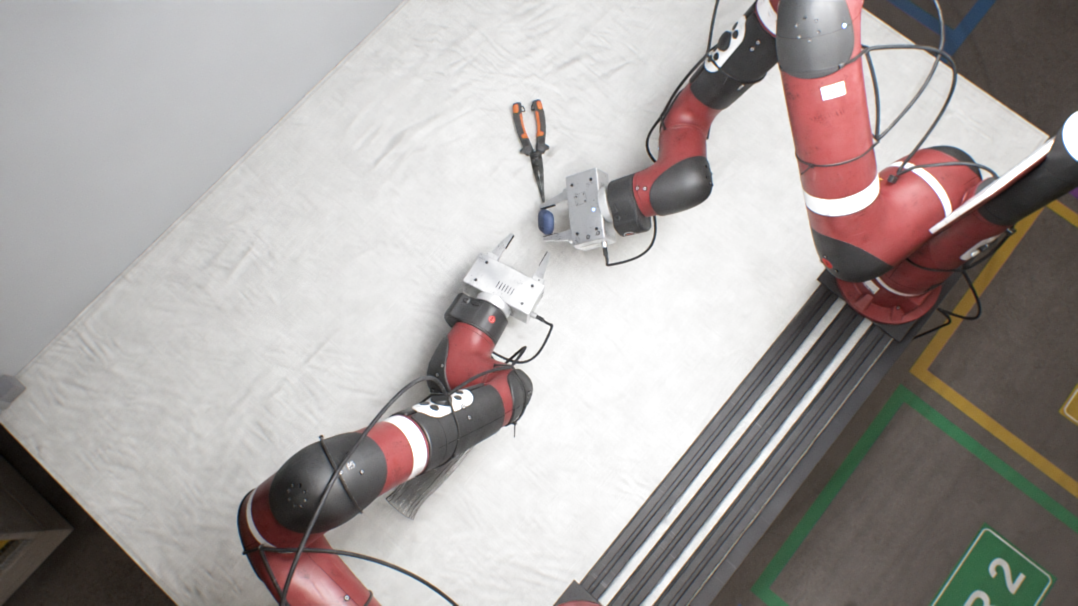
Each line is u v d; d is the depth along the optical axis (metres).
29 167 1.240
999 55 2.693
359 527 1.481
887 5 2.746
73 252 1.453
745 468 1.463
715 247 1.614
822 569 2.280
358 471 0.937
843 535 2.303
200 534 1.480
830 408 1.490
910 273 1.377
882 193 1.184
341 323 1.580
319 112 1.698
